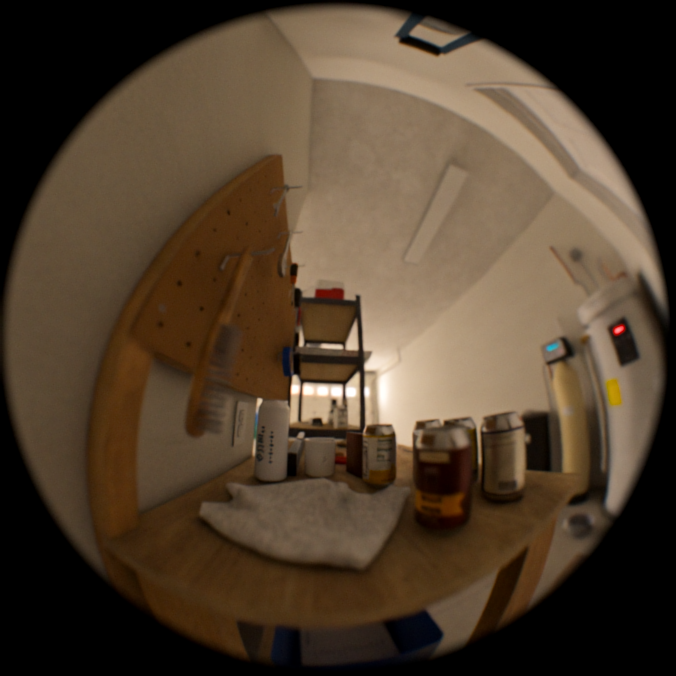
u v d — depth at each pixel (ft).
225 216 0.654
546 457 2.151
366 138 2.609
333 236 5.521
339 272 7.155
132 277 0.343
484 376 6.216
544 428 2.521
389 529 0.378
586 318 1.511
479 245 5.009
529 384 3.920
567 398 1.987
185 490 0.505
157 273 0.381
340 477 1.012
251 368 1.239
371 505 0.593
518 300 4.550
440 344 9.834
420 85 0.903
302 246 5.910
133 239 0.306
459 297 8.096
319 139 2.669
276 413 0.995
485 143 1.896
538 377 3.589
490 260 5.511
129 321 0.304
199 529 0.276
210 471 0.757
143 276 0.373
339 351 3.471
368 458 0.893
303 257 6.400
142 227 0.326
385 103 1.734
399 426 14.145
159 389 0.497
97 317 0.230
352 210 4.591
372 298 8.747
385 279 7.423
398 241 5.539
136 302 0.331
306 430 2.673
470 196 3.460
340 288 4.716
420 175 3.308
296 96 1.077
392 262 6.486
